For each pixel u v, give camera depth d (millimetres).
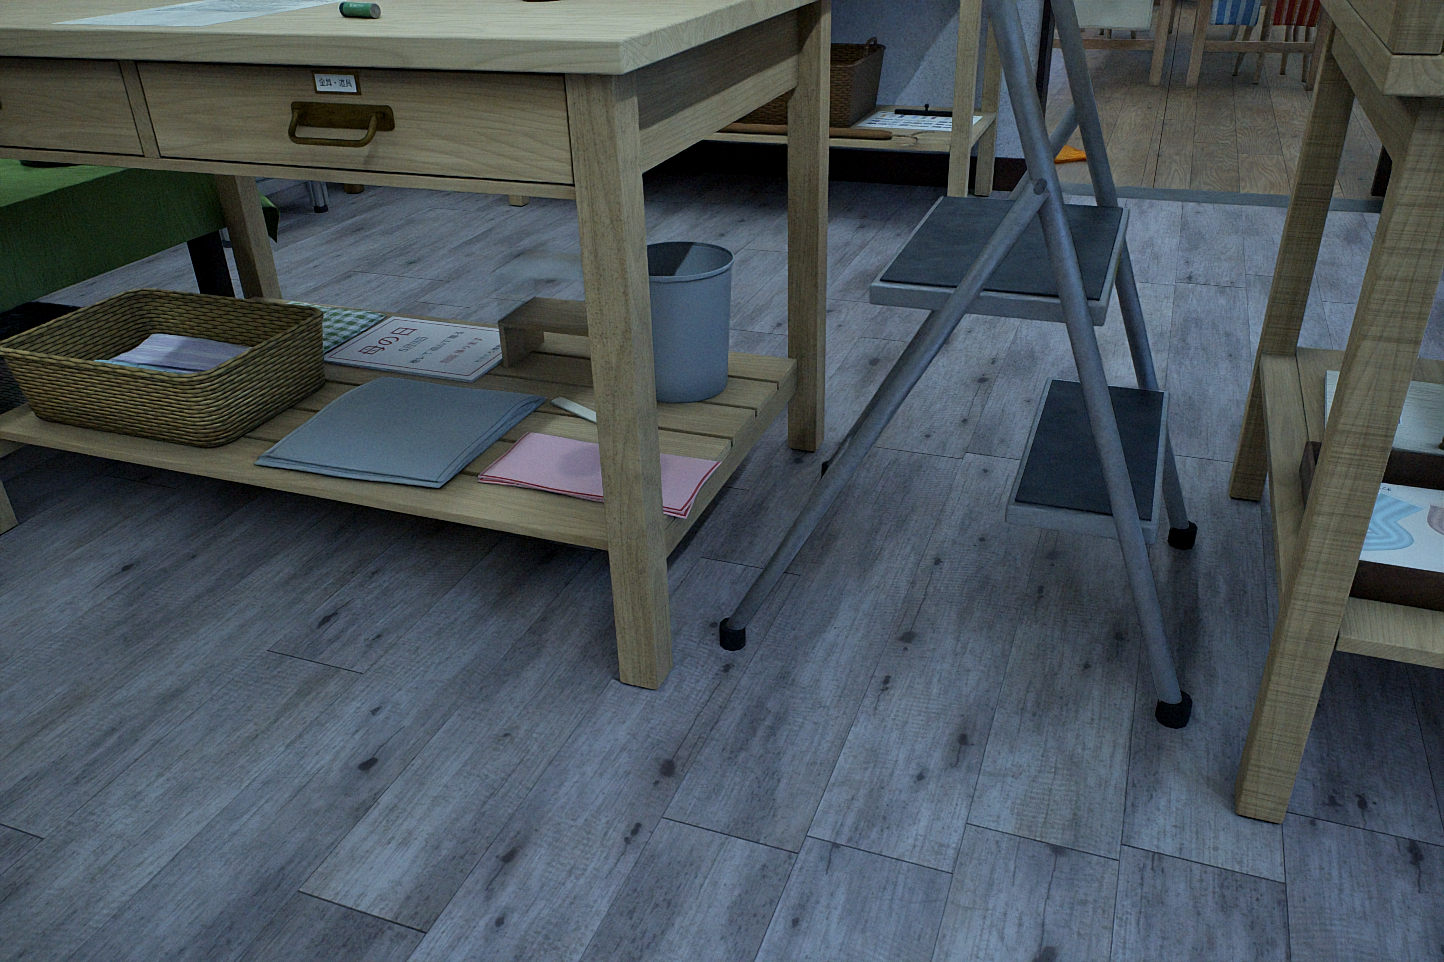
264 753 1286
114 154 1281
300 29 1114
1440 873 1085
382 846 1157
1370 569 1056
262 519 1757
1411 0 764
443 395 1706
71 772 1268
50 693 1394
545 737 1295
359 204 3433
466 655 1435
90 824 1197
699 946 1038
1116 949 1021
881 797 1195
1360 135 3826
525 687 1375
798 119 1640
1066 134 1432
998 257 1079
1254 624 1441
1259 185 3303
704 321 1619
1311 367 1551
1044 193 1038
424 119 1110
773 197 3354
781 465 1861
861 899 1079
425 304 2614
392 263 2899
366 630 1489
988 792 1197
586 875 1115
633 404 1173
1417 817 1148
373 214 3326
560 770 1246
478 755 1272
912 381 1172
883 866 1113
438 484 1465
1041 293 1143
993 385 2117
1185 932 1035
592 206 1083
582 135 1053
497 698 1358
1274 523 1213
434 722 1324
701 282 1585
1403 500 1210
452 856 1142
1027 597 1509
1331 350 1601
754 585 1376
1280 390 1489
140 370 1545
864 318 2446
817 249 1722
